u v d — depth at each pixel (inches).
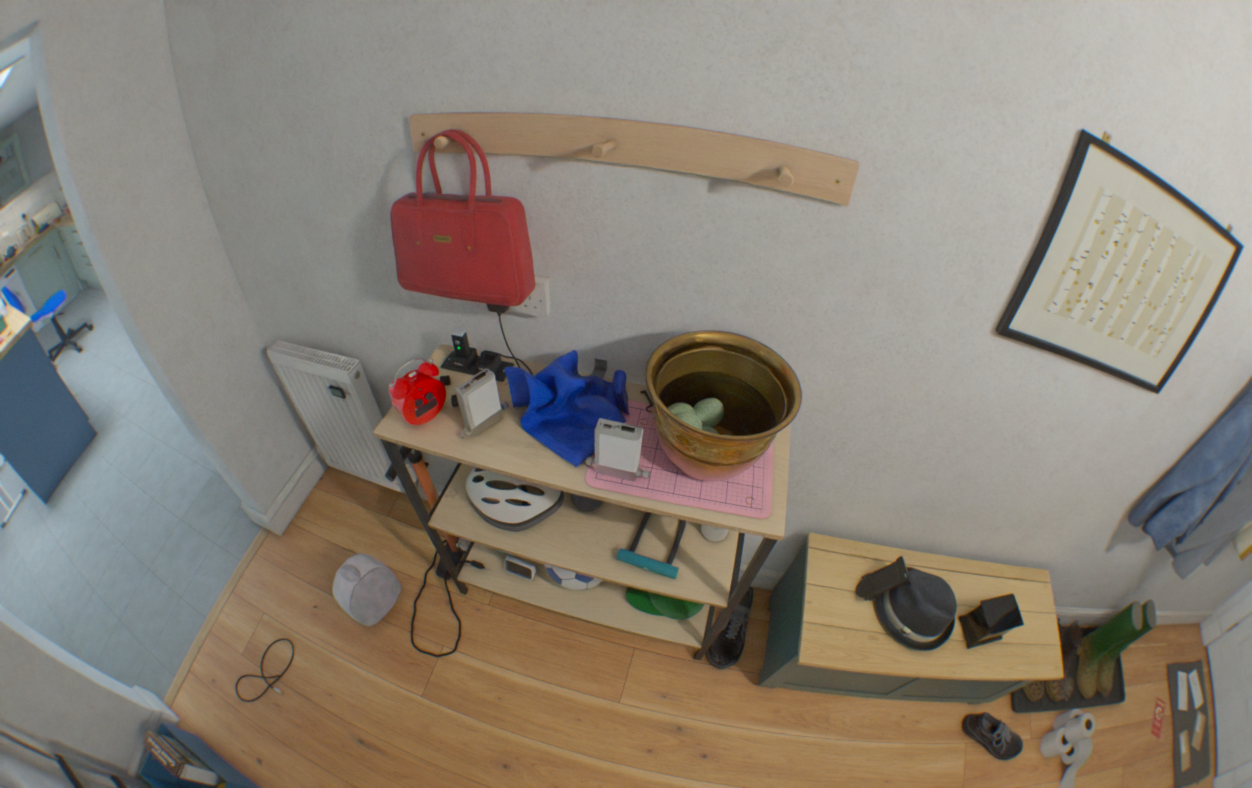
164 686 44.73
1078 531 43.40
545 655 58.83
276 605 58.69
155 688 43.93
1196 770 26.13
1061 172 22.18
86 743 24.48
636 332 42.12
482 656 58.00
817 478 48.80
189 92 32.61
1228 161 13.39
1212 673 38.80
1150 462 33.39
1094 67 16.34
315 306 50.67
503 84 29.57
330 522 69.94
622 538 50.35
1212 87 10.99
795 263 33.86
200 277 45.27
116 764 28.21
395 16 26.63
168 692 44.22
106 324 107.64
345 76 30.58
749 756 49.67
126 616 50.30
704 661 58.97
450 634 59.71
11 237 86.83
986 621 39.65
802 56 23.90
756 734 51.72
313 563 64.54
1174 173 17.26
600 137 30.39
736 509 35.70
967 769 44.30
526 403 41.59
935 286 31.44
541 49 27.32
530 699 54.46
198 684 46.91
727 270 35.83
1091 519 41.47
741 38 24.16
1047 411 34.80
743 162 29.20
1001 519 45.70
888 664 41.67
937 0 18.50
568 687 55.95
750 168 29.35
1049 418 35.18
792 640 48.01
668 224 34.50
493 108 31.01
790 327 37.69
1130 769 34.63
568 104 29.81
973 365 34.64
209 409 50.79
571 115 30.03
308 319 52.66
